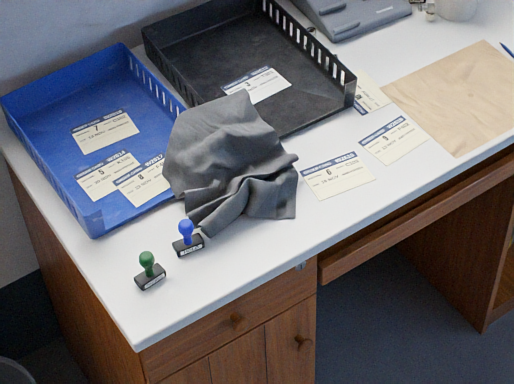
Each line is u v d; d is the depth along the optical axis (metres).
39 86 1.701
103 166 1.625
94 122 1.698
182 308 1.430
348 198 1.563
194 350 1.532
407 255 2.426
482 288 2.173
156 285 1.460
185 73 1.777
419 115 1.685
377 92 1.728
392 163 1.611
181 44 1.834
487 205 2.007
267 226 1.530
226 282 1.460
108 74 1.780
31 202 1.740
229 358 1.611
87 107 1.726
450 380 2.195
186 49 1.823
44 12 1.692
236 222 1.538
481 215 2.044
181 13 1.804
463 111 1.688
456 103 1.703
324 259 1.630
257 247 1.502
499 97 1.710
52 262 1.845
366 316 2.326
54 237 1.682
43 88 1.709
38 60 1.753
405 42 1.822
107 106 1.726
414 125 1.669
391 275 2.405
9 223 1.975
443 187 1.729
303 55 1.796
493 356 2.232
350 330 2.301
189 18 1.822
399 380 2.202
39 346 2.290
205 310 1.439
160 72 1.788
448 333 2.282
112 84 1.765
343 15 1.836
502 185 1.925
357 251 1.632
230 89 1.741
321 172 1.602
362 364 2.236
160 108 1.715
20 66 1.738
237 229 1.528
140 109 1.717
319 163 1.617
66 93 1.748
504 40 1.820
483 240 2.081
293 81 1.750
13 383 1.976
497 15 1.874
